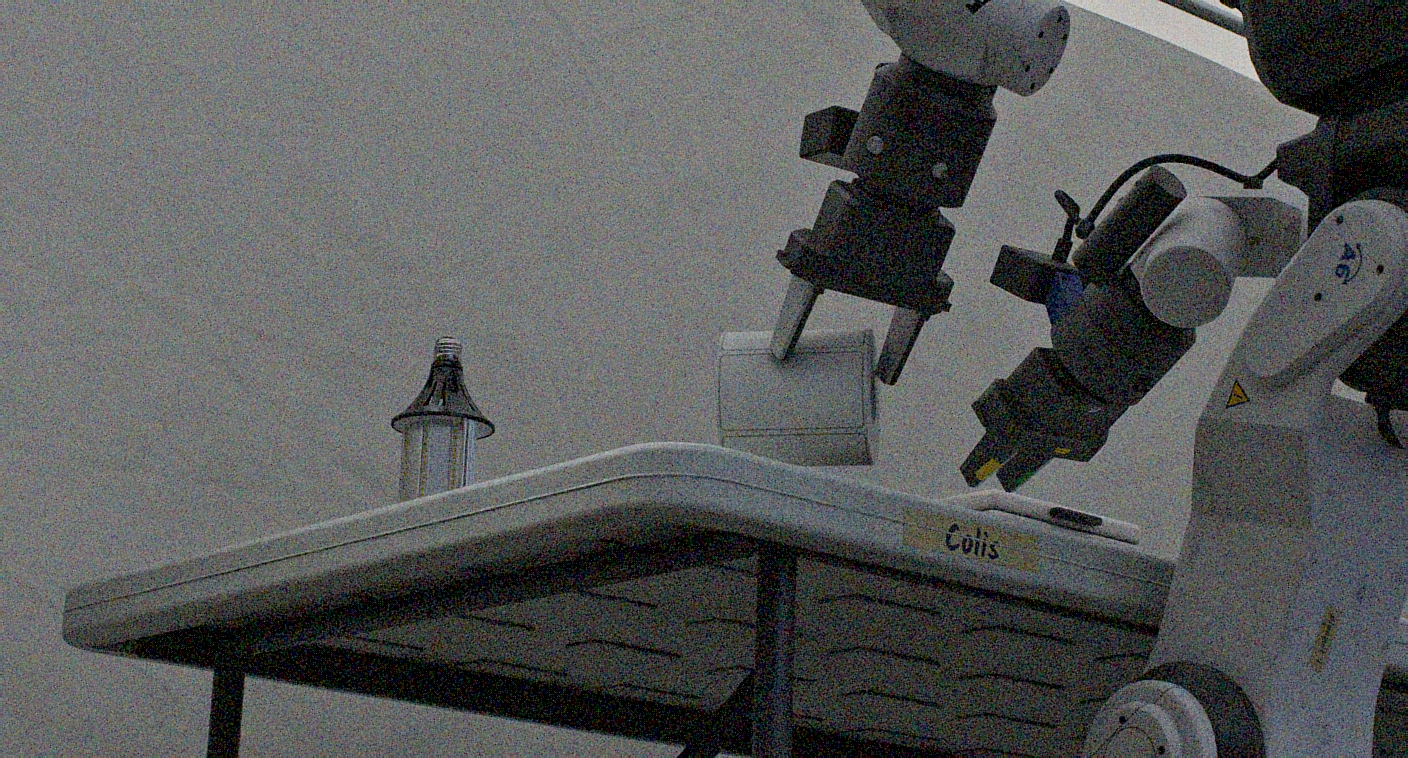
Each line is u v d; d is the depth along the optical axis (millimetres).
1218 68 3604
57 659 2416
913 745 2773
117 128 2569
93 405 2491
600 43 2932
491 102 2835
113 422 2503
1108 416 2230
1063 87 3410
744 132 3052
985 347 3236
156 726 2472
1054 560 1924
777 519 1766
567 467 1792
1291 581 1862
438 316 2744
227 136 2648
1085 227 2180
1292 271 1862
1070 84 3420
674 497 1732
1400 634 2163
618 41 2951
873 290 1972
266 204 2659
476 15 2850
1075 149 3405
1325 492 1857
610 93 2929
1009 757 2825
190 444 2554
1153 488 3386
